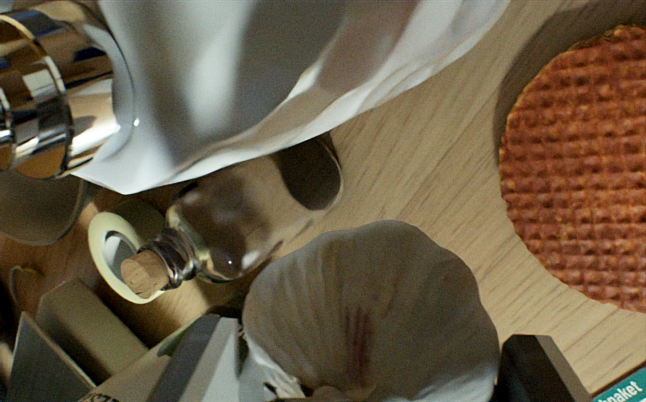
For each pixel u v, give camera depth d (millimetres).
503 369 132
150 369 306
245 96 139
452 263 126
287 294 123
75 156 129
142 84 131
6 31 123
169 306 417
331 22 140
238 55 132
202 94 132
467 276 126
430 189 282
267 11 132
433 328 117
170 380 110
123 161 143
